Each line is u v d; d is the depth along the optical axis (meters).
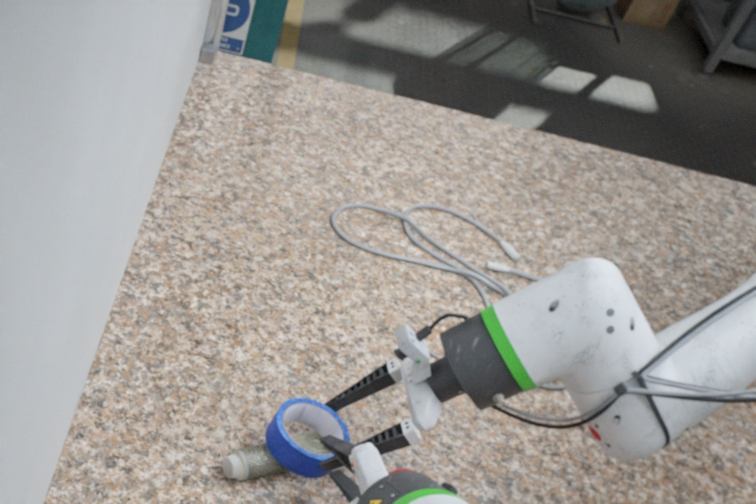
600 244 1.642
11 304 0.587
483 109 3.785
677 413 1.025
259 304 1.386
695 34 4.684
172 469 1.152
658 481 1.275
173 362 1.276
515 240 1.607
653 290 1.575
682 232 1.713
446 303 1.460
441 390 1.083
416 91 3.794
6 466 0.737
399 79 3.840
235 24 2.435
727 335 1.027
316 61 3.827
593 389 1.029
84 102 0.663
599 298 0.990
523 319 1.020
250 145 1.671
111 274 1.199
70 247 0.778
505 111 3.805
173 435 1.189
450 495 0.861
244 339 1.330
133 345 1.285
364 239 1.537
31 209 0.573
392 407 1.287
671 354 1.001
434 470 1.222
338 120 1.780
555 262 1.583
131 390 1.229
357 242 1.517
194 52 1.679
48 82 0.527
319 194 1.603
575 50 4.315
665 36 4.602
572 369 1.028
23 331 0.656
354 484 1.068
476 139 1.817
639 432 1.032
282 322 1.367
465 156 1.767
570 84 4.069
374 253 1.512
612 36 4.494
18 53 0.444
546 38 4.352
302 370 1.307
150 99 1.118
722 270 1.651
